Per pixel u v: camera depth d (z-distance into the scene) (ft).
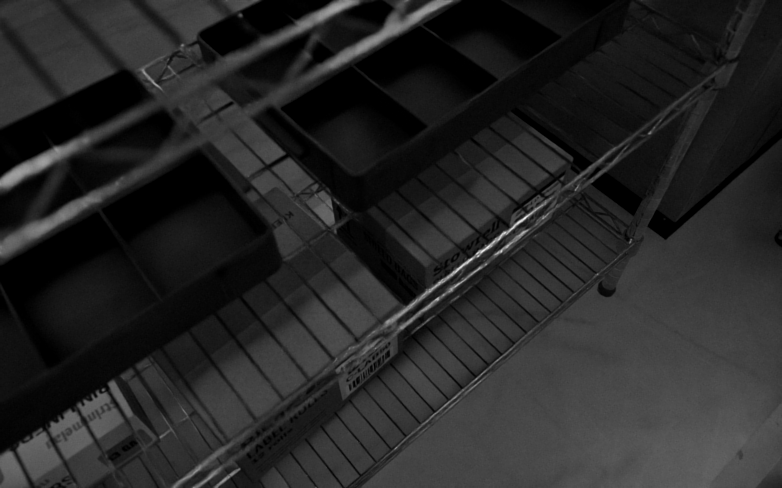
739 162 4.232
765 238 4.227
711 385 3.679
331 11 0.958
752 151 4.260
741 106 3.260
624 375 3.725
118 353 1.739
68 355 1.830
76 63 5.359
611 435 3.535
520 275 4.115
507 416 3.608
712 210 4.363
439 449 3.516
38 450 2.612
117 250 2.027
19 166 0.799
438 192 3.090
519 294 4.039
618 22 2.490
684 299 3.991
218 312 2.757
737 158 4.091
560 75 2.499
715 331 3.865
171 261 1.999
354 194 2.025
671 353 3.794
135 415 2.699
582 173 2.206
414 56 2.500
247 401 2.534
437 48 2.425
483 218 2.998
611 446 3.502
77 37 5.547
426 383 3.728
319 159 2.068
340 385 2.861
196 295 1.795
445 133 2.130
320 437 3.569
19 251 2.034
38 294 1.945
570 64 2.439
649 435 3.530
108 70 5.301
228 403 2.531
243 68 2.486
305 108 2.290
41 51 5.456
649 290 4.032
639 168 4.056
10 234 0.842
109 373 1.771
